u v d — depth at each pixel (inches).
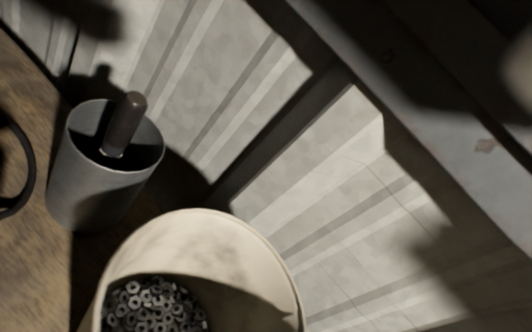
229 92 11.32
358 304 12.11
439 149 7.40
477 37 5.99
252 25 9.96
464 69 6.28
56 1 13.80
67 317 8.72
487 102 6.30
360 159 9.64
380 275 11.22
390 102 7.53
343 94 8.33
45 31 15.06
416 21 6.36
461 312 10.26
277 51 9.79
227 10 10.17
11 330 8.00
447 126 7.13
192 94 12.19
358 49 7.42
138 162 10.76
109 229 10.84
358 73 7.62
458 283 9.85
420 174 9.16
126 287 9.71
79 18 13.60
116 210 9.71
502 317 9.49
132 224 11.43
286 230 12.54
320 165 9.48
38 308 8.47
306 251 12.33
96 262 9.99
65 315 8.72
